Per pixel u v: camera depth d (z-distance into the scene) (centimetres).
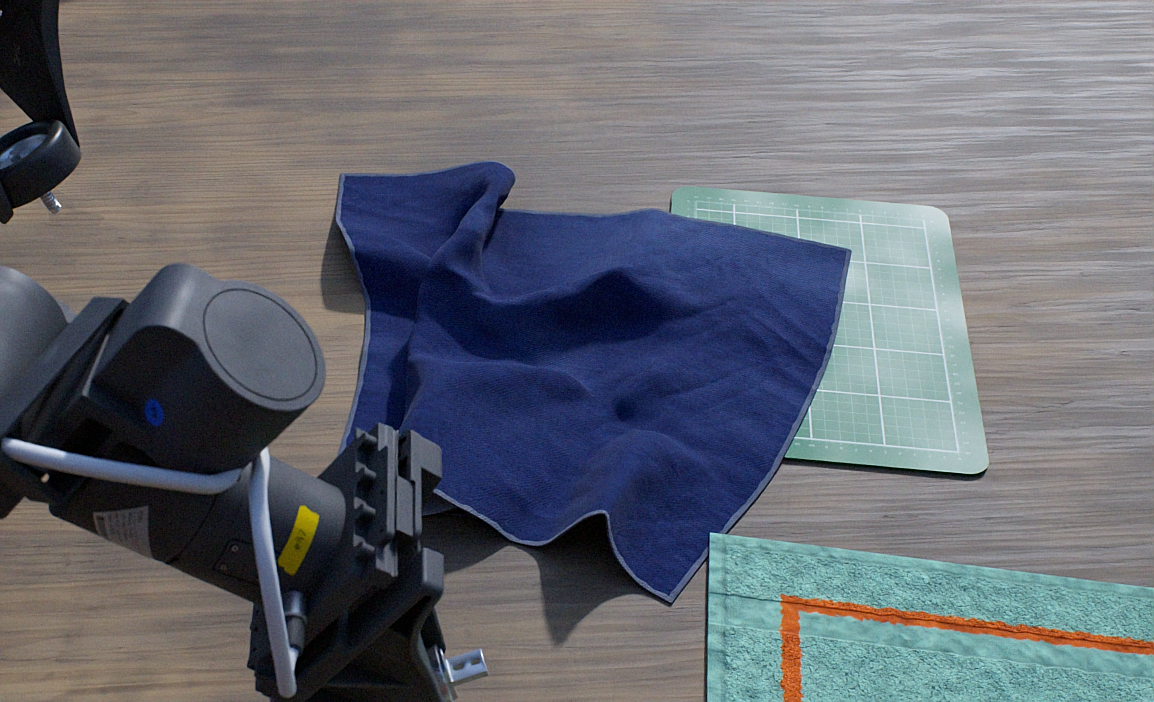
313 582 69.4
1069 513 115.6
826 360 125.5
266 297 64.7
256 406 61.3
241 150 143.1
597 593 109.5
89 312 65.3
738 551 111.8
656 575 110.4
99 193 138.3
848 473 117.8
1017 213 139.7
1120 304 131.7
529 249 134.3
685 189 140.4
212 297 62.9
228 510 67.4
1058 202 140.9
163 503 66.3
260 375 62.2
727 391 122.7
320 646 70.9
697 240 135.3
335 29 157.1
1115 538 114.1
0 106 146.8
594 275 127.1
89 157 141.8
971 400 123.0
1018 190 142.0
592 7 161.1
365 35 156.5
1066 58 156.9
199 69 151.7
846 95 151.5
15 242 133.5
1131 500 116.7
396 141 144.6
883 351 126.6
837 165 143.8
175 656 105.0
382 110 147.9
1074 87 153.4
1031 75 154.6
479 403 117.2
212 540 67.5
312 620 69.4
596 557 111.7
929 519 114.9
